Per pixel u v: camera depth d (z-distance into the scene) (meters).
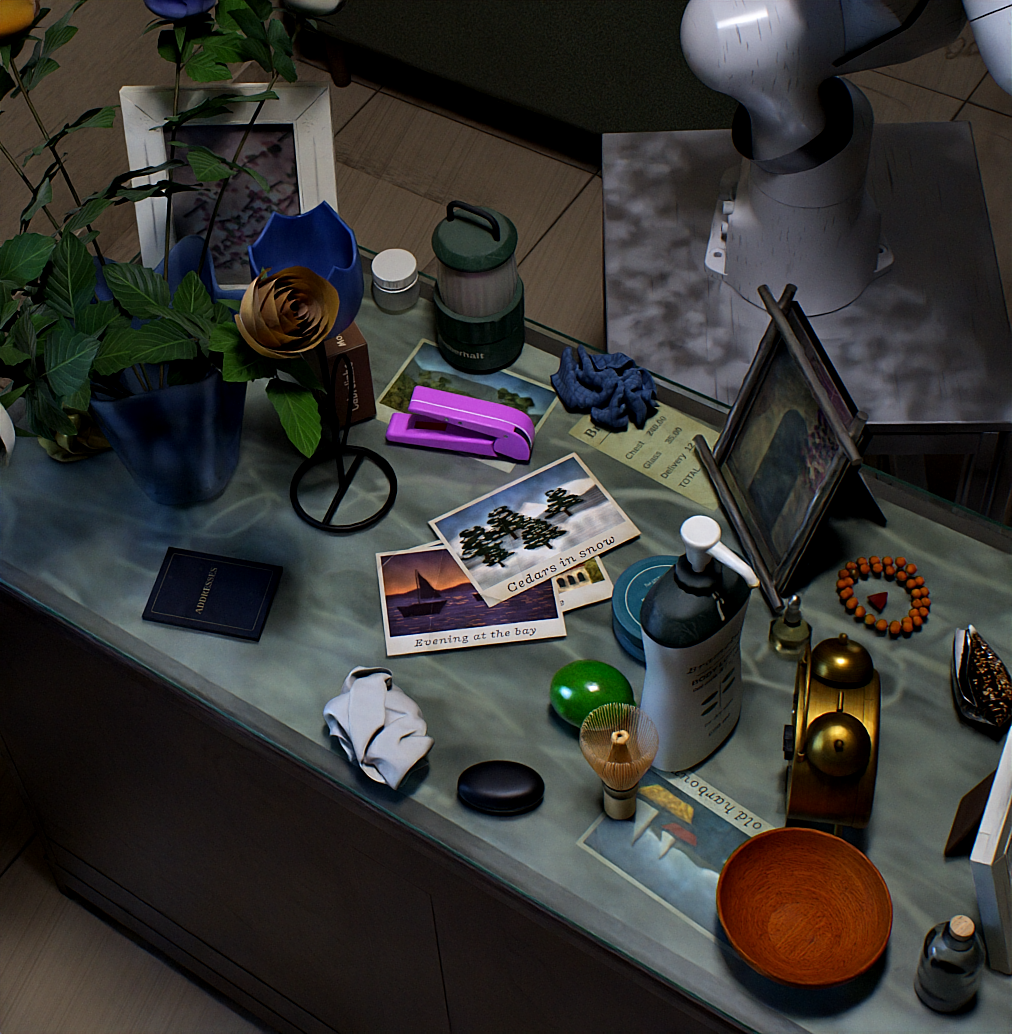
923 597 1.623
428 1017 1.872
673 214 2.157
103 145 3.042
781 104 1.837
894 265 2.063
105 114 1.647
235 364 1.456
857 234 1.993
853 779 1.435
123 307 1.568
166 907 2.190
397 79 3.298
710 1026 1.470
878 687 1.456
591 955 1.520
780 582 1.639
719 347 2.029
